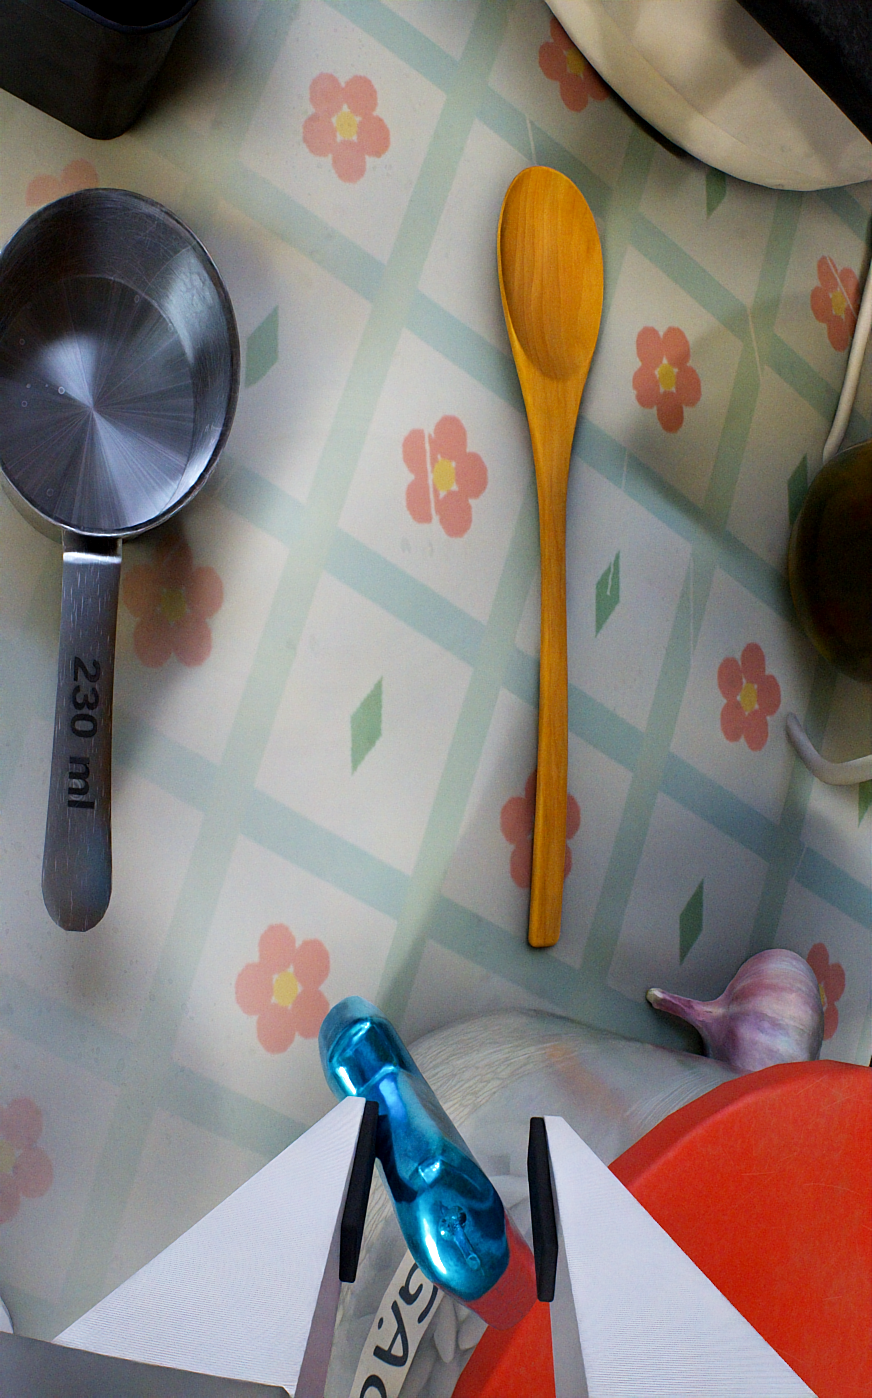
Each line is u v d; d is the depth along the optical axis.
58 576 0.355
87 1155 0.353
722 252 0.462
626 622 0.437
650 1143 0.242
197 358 0.362
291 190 0.389
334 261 0.395
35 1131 0.347
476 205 0.417
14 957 0.346
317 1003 0.385
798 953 0.467
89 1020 0.355
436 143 0.412
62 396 0.355
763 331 0.469
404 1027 0.397
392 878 0.397
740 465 0.462
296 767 0.385
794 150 0.390
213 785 0.374
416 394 0.406
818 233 0.484
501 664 0.416
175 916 0.367
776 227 0.475
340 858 0.390
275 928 0.380
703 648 0.451
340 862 0.390
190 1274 0.108
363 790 0.394
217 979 0.372
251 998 0.376
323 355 0.392
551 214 0.424
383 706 0.398
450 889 0.406
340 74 0.397
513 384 0.421
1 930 0.345
